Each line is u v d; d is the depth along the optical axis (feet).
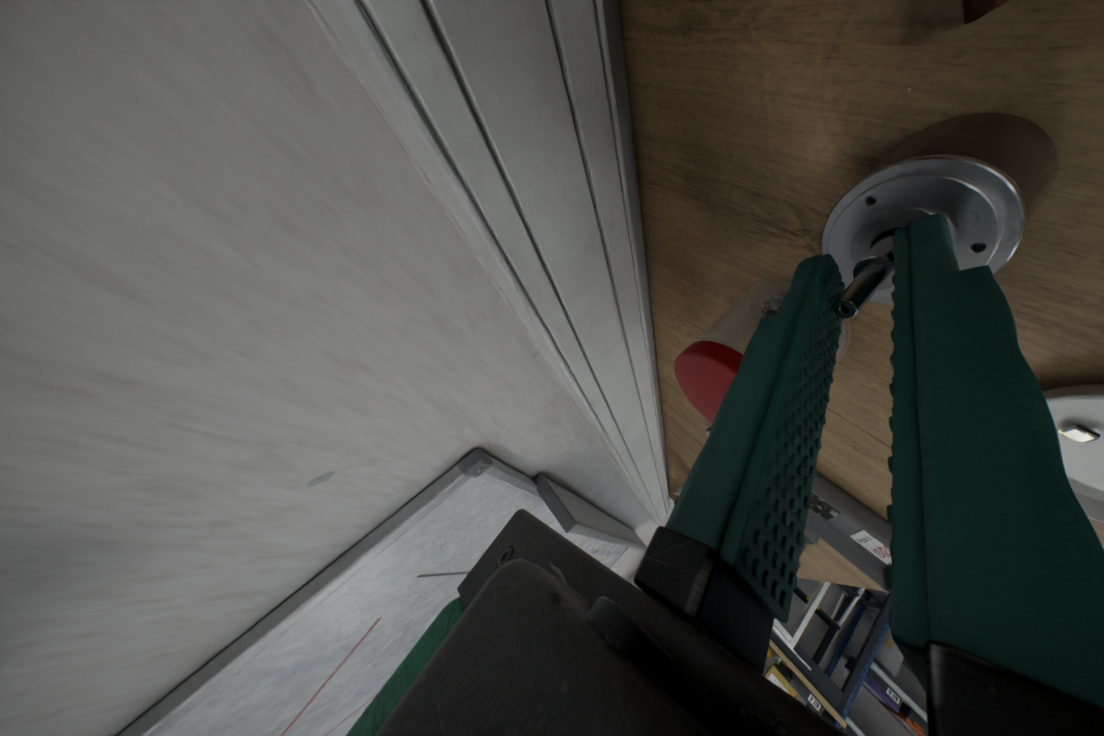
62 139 0.303
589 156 0.536
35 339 0.352
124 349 0.399
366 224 0.498
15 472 0.393
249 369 0.497
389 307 0.589
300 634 0.857
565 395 1.191
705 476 0.205
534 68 0.410
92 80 0.297
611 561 4.317
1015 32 0.302
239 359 0.482
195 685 0.714
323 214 0.457
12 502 0.405
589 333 0.819
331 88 0.399
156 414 0.452
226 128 0.362
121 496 0.475
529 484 1.275
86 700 0.602
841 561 1.488
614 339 0.923
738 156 0.586
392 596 1.065
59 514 0.440
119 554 0.512
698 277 0.906
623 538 2.417
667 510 4.619
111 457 0.445
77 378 0.387
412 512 0.889
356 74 0.400
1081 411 0.447
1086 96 0.296
